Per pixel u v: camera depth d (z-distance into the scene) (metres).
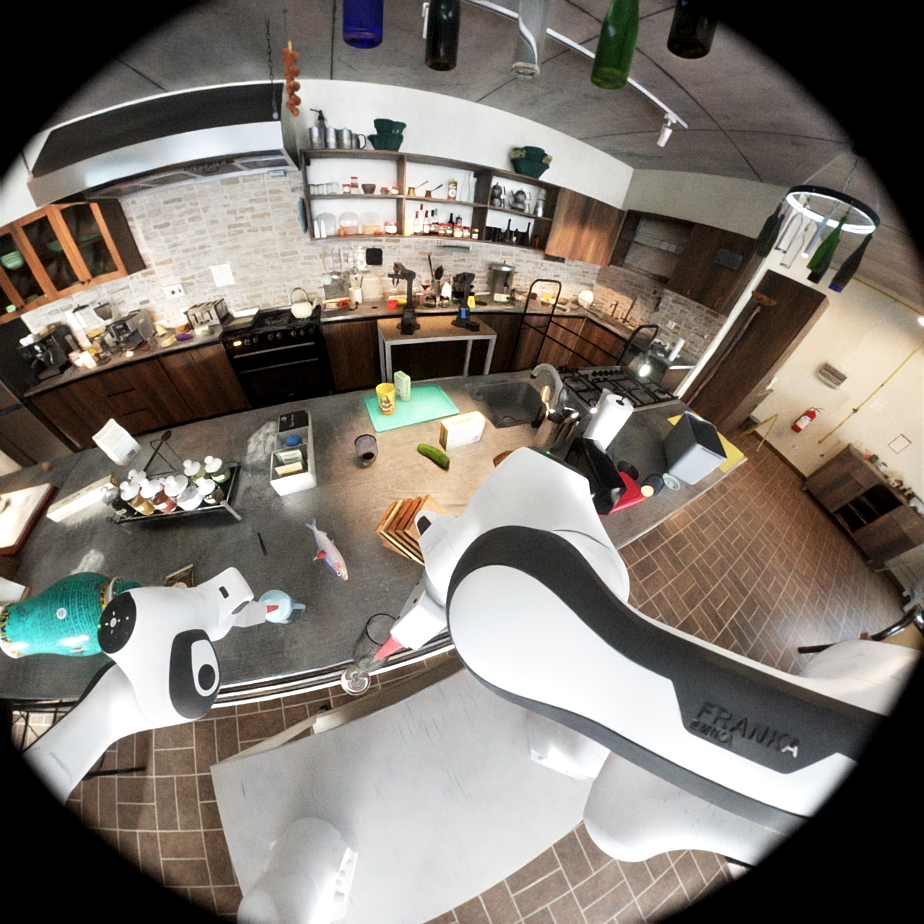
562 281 3.070
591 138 1.650
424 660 1.205
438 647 1.250
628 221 2.267
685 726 0.058
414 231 1.999
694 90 0.607
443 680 0.526
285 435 0.950
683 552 1.708
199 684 0.200
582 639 0.090
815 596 1.335
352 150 1.339
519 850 0.271
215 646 0.485
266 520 0.749
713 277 1.673
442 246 2.250
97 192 0.765
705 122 0.811
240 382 2.107
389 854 0.261
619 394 1.436
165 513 0.618
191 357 1.775
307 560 0.682
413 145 1.594
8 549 0.427
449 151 1.696
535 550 0.120
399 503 0.706
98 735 0.116
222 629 0.300
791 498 2.210
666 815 0.129
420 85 1.192
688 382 2.466
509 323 2.706
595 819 0.166
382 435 1.056
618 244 2.477
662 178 1.840
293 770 0.352
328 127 1.314
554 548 0.118
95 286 1.195
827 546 1.702
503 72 0.954
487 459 1.012
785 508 2.086
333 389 2.559
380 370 2.629
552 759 0.357
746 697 0.051
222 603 0.308
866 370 1.520
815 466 2.303
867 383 1.537
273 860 0.183
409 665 1.181
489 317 2.576
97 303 1.328
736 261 1.444
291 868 0.170
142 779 0.532
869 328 1.375
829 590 1.350
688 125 0.920
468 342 2.597
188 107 0.641
